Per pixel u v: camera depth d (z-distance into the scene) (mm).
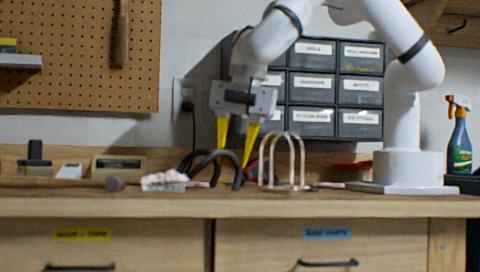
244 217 1269
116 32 1755
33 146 1526
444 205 1326
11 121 1709
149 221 1223
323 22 1929
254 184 1726
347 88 1764
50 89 1711
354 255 1324
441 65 1389
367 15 1349
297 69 1730
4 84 1682
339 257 1316
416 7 1908
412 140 1466
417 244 1360
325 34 1930
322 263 1266
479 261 1524
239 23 1866
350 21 1427
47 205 1135
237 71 1361
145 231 1221
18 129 1713
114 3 1755
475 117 2052
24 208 1125
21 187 1270
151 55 1777
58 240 1181
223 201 1213
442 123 2023
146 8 1776
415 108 1472
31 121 1721
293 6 1335
